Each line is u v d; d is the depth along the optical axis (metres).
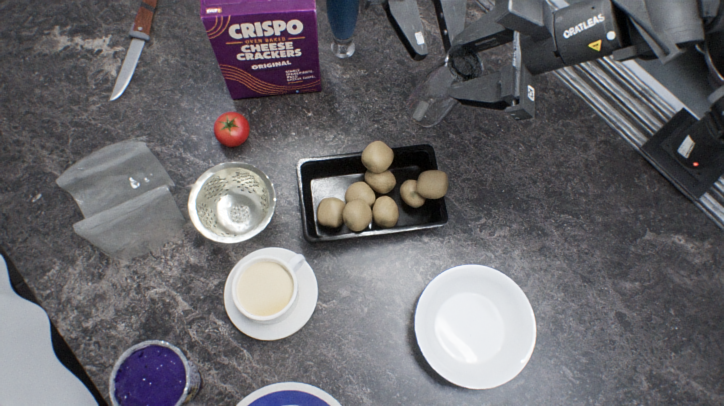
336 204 0.809
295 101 0.912
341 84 0.928
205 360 0.762
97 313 0.777
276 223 0.837
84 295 0.785
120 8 0.960
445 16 0.622
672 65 1.605
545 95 0.941
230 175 0.822
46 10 0.951
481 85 0.564
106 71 0.915
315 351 0.774
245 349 0.770
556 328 0.802
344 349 0.777
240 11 0.712
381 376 0.767
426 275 0.820
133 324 0.774
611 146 0.913
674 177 0.869
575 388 0.774
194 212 0.776
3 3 0.952
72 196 0.835
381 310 0.799
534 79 0.546
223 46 0.766
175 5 0.968
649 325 0.811
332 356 0.773
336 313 0.794
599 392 0.773
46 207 0.827
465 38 0.594
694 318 0.818
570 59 0.507
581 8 0.484
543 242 0.848
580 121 0.927
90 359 0.755
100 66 0.917
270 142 0.884
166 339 0.769
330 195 0.857
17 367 0.620
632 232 0.861
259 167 0.868
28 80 0.901
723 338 0.809
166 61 0.927
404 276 0.818
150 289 0.793
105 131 0.876
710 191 0.893
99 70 0.915
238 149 0.877
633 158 0.907
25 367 0.638
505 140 0.907
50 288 0.786
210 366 0.760
